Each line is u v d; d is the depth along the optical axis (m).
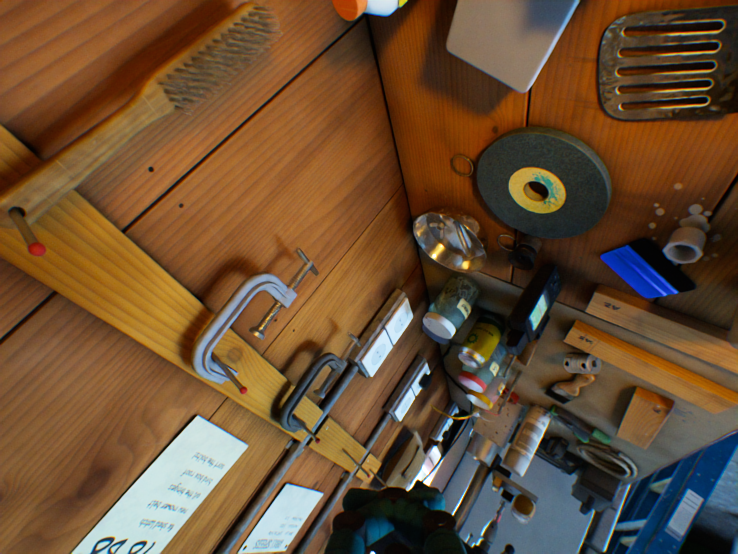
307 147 0.503
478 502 1.621
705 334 0.540
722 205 0.414
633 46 0.350
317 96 0.484
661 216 0.465
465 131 0.539
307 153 0.507
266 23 0.340
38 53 0.274
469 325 1.012
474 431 1.328
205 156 0.401
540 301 0.619
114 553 0.504
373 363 0.826
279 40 0.415
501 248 0.690
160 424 0.485
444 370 1.418
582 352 0.794
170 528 0.571
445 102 0.522
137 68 0.324
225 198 0.436
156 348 0.415
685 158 0.400
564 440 1.238
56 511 0.418
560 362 0.879
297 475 0.833
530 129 0.470
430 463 2.215
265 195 0.479
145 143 0.350
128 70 0.319
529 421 1.132
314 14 0.437
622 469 1.124
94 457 0.430
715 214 0.426
